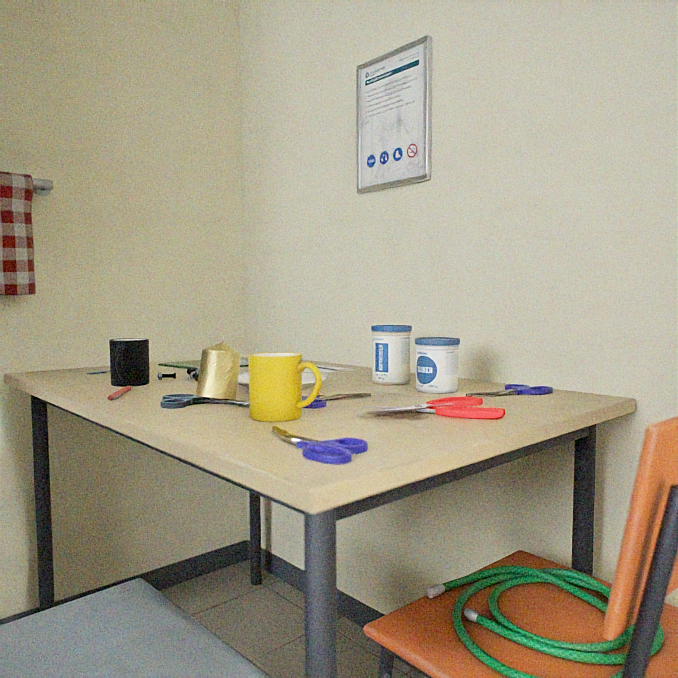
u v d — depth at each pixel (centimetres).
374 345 123.5
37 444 142.3
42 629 82.7
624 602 56.1
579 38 109.8
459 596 89.4
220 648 78.1
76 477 165.9
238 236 197.6
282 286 183.2
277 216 183.3
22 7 151.0
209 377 99.9
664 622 83.9
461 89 129.9
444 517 139.4
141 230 175.0
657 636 78.4
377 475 60.2
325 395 103.1
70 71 159.5
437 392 109.9
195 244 187.1
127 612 87.2
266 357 83.7
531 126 117.9
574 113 111.2
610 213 107.1
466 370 132.6
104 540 172.1
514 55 119.9
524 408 94.7
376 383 123.5
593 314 110.3
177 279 183.5
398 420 85.6
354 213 157.4
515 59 119.8
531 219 118.9
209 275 191.0
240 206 197.5
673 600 102.3
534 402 100.3
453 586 93.2
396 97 142.6
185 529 189.7
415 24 138.7
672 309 100.1
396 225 146.3
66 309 161.9
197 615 170.1
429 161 136.6
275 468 61.2
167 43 177.5
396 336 120.9
